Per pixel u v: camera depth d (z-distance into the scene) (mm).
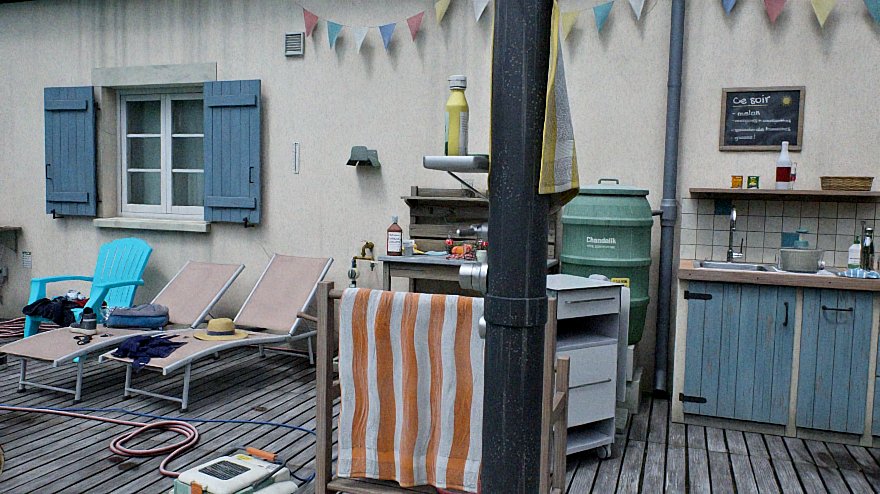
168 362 3792
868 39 3962
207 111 5443
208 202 5465
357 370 1938
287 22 5234
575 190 1246
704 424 3828
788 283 3584
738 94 4202
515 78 1181
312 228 5270
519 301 1202
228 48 5426
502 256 1210
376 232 5090
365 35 5023
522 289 1205
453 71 4814
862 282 3470
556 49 1138
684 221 4333
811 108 4082
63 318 4960
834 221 4052
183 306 5004
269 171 5369
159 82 5663
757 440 3628
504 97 1194
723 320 3738
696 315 3784
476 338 1808
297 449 3344
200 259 5642
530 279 1207
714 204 4269
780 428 3698
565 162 1208
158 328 4763
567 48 4540
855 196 4033
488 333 1245
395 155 5001
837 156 4051
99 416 3760
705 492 2967
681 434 3689
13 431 3492
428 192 4890
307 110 5223
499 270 1215
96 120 5913
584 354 3138
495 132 1214
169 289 5203
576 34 4515
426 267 4414
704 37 4255
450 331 1825
